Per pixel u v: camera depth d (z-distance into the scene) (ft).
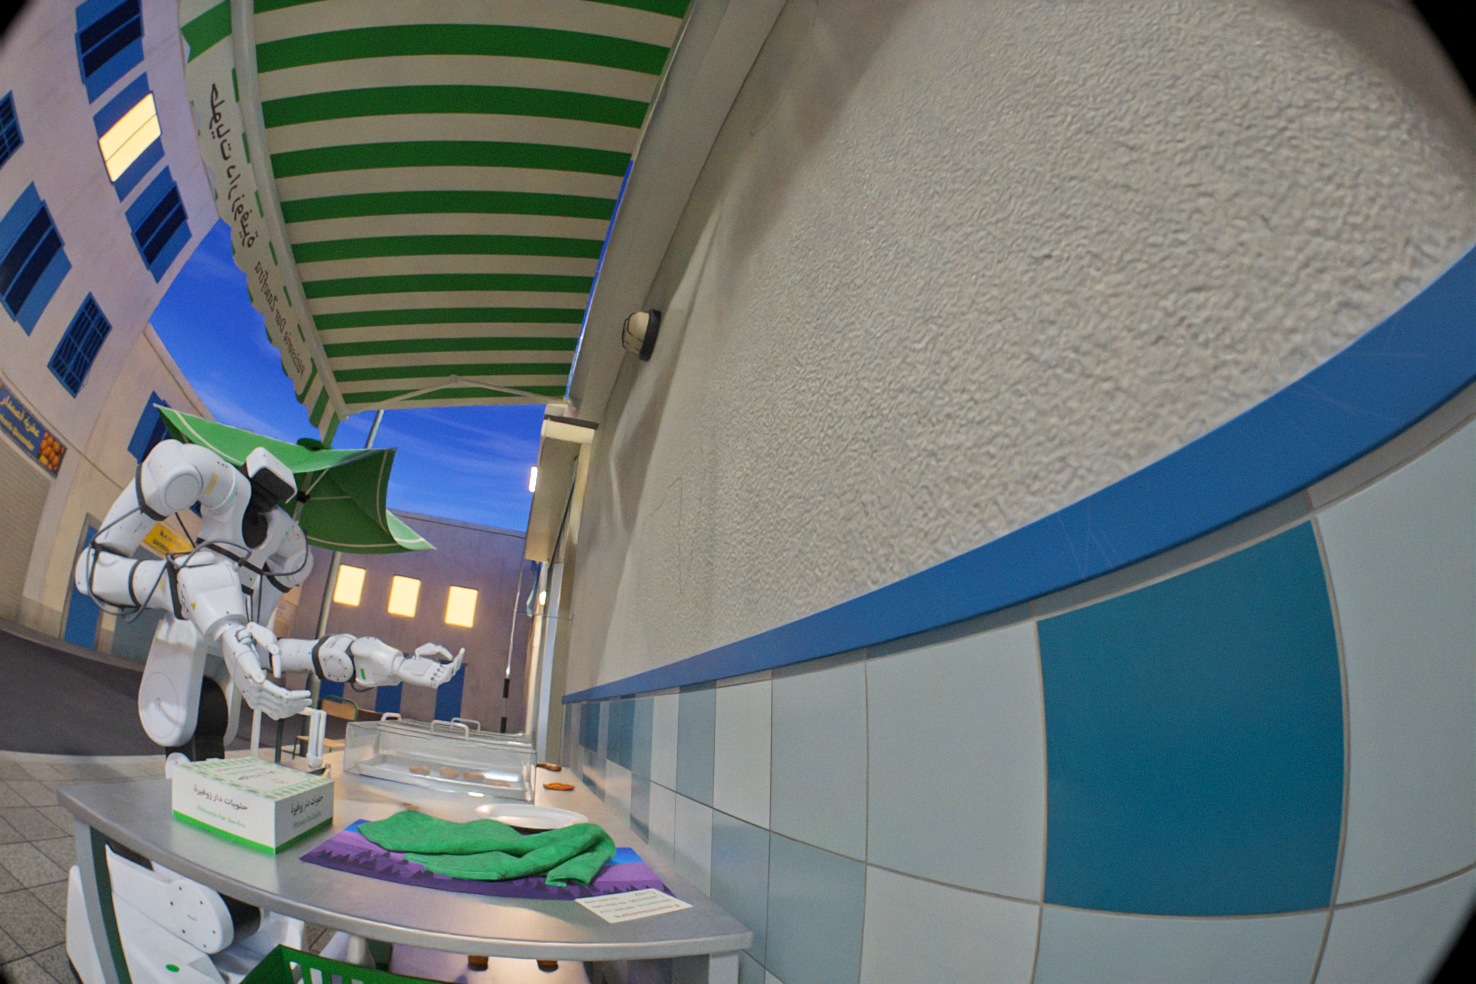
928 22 1.212
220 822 0.966
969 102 1.046
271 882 0.832
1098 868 0.506
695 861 1.876
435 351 6.881
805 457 1.706
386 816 1.958
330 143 3.350
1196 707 0.457
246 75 2.104
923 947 0.744
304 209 3.893
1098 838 0.528
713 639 2.202
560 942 1.048
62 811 1.922
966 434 1.023
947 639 0.951
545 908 1.281
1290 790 0.286
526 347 7.413
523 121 3.995
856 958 0.895
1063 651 0.695
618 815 3.265
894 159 1.396
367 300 5.506
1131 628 0.587
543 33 3.151
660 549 3.360
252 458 2.599
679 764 2.270
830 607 1.361
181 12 0.951
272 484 2.729
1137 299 0.638
